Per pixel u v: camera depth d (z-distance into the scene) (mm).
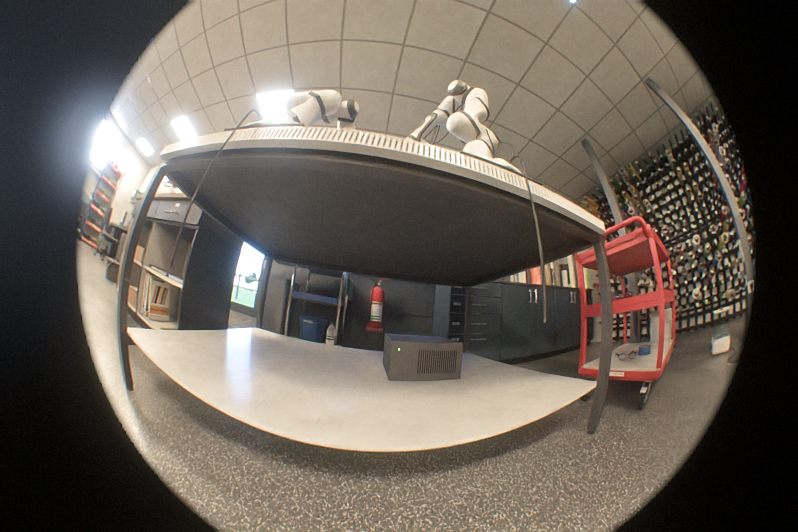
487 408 469
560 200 486
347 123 898
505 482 259
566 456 279
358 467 345
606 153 1700
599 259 577
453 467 375
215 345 494
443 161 395
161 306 496
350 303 2061
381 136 380
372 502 203
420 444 292
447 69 1342
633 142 1269
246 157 326
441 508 193
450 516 160
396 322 2117
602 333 495
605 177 1441
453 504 205
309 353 933
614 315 2128
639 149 1295
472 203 573
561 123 1606
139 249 384
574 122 1511
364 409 437
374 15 779
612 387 631
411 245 961
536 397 489
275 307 1450
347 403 455
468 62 1228
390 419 400
